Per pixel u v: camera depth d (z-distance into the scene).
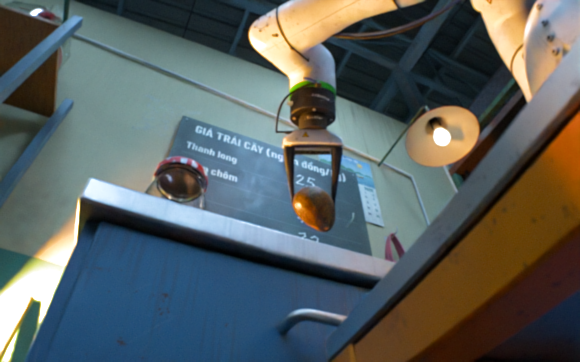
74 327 0.264
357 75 4.725
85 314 0.274
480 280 0.124
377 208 1.679
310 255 0.390
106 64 1.633
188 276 0.334
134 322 0.286
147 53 1.824
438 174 2.162
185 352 0.286
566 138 0.103
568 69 0.105
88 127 1.333
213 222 0.369
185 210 0.365
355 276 0.402
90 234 0.333
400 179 1.946
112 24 1.890
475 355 0.146
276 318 0.340
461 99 3.579
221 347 0.300
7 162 1.093
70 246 1.003
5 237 0.939
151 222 0.345
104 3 3.805
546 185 0.107
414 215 1.773
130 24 1.960
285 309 0.350
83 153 1.243
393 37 4.399
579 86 0.100
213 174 1.397
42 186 1.091
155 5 3.877
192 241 0.363
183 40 2.057
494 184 0.127
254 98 1.920
